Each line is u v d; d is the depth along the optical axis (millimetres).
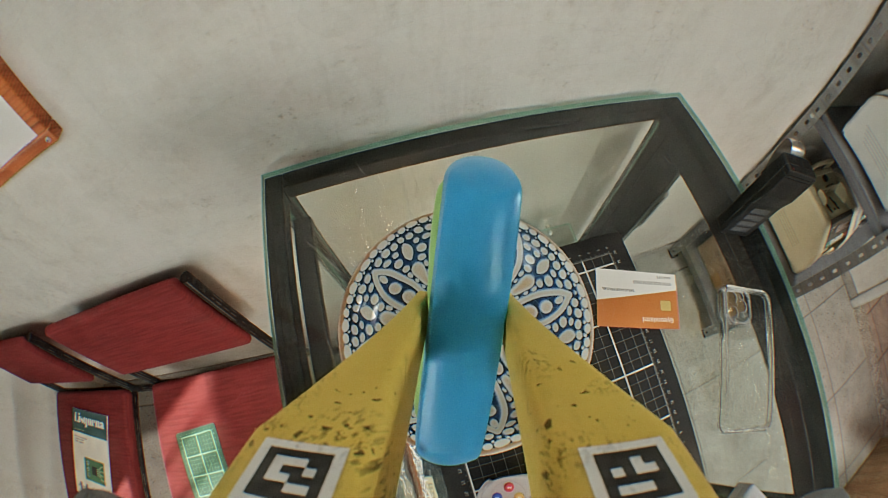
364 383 78
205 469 666
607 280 326
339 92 351
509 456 269
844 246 830
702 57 411
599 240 343
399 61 337
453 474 265
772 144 734
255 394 748
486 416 128
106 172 311
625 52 387
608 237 345
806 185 240
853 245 830
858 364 1082
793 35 370
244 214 478
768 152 775
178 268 541
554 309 305
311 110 360
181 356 643
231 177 406
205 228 475
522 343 99
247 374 766
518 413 93
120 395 723
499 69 379
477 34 329
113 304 455
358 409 67
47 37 150
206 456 679
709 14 337
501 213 118
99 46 192
